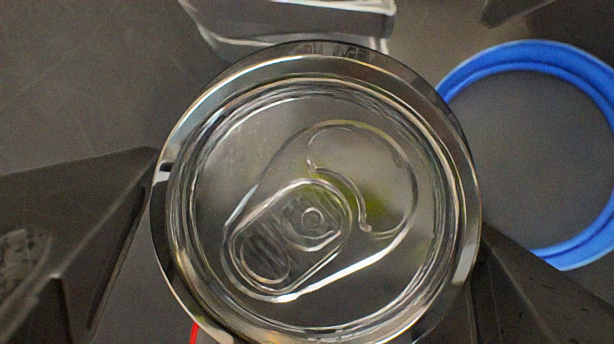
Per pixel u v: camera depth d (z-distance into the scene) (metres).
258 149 0.092
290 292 0.098
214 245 0.097
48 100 0.472
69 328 0.073
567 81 0.420
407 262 0.095
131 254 0.450
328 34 0.449
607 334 0.083
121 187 0.089
